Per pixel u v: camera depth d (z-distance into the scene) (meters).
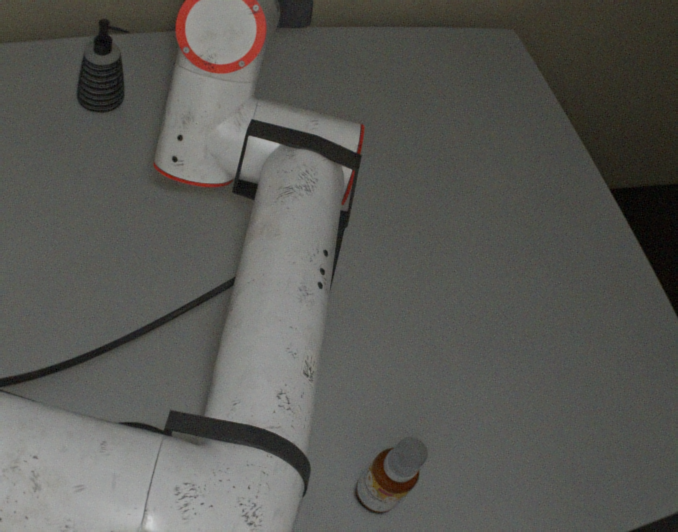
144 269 1.283
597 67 2.208
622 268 1.541
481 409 1.287
